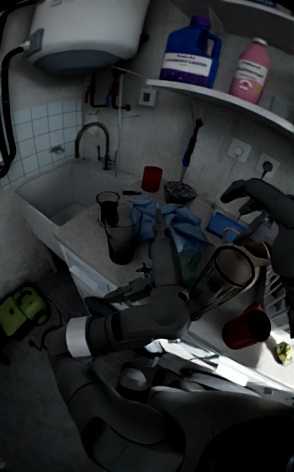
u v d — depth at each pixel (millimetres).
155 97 505
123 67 448
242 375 409
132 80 494
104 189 929
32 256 1111
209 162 627
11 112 416
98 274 496
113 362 1035
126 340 205
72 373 169
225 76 326
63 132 745
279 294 400
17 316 890
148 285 259
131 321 208
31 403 712
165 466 71
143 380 459
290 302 185
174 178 779
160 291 221
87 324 229
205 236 575
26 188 753
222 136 518
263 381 368
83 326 227
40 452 471
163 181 793
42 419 661
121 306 577
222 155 574
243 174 575
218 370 427
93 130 808
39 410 698
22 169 683
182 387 497
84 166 897
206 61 213
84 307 1245
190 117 528
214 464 61
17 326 859
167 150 693
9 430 500
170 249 247
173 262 239
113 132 761
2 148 481
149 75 448
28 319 938
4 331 826
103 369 992
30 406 695
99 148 824
